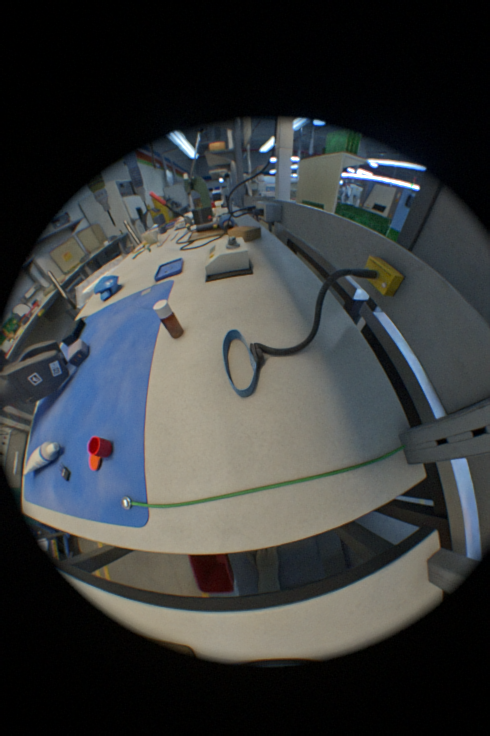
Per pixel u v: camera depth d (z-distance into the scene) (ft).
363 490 0.446
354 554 2.212
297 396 0.599
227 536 0.394
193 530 0.397
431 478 0.631
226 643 0.183
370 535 0.645
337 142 0.731
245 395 0.588
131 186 3.714
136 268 1.331
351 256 0.592
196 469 0.487
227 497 0.442
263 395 0.602
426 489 0.725
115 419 0.548
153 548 0.351
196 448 0.518
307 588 0.343
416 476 0.445
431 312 0.336
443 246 0.295
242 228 1.347
